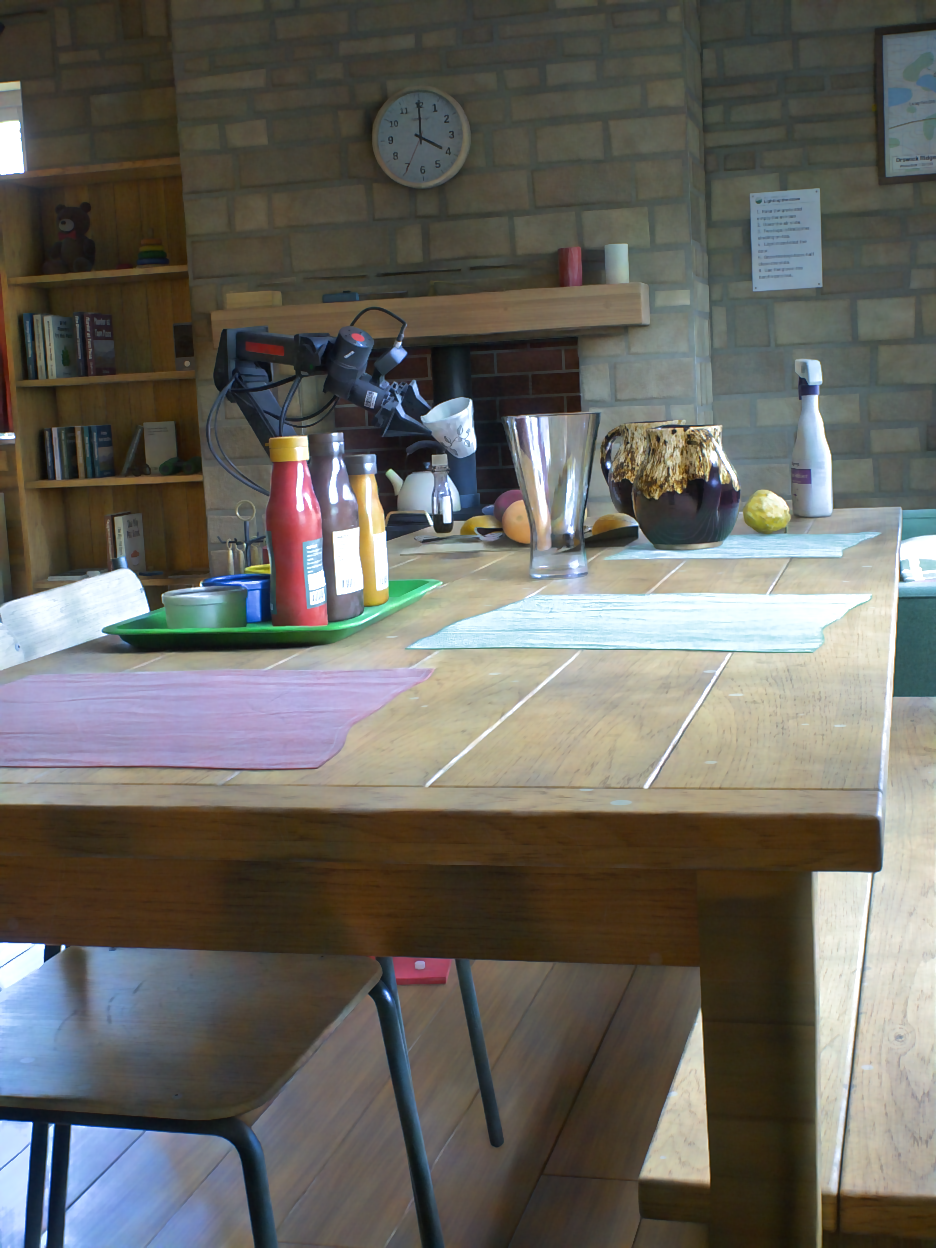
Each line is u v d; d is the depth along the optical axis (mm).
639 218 5074
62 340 5820
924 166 5224
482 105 5144
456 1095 2473
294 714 1357
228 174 5369
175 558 6015
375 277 5303
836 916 1767
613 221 5096
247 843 1060
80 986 1659
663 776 1081
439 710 1344
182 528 5993
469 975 2245
